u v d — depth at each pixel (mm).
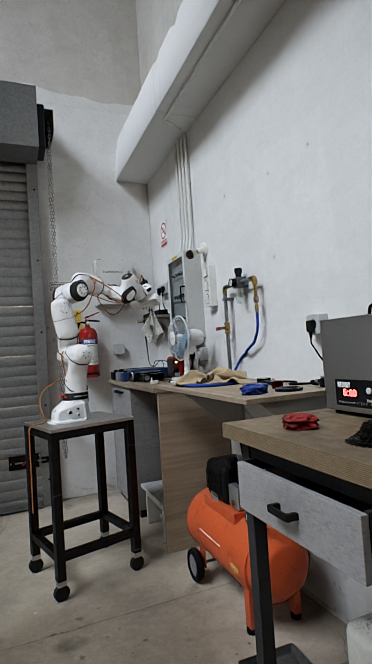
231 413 2356
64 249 3506
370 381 1121
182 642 1635
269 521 1024
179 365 2918
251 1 1868
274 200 2025
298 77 1822
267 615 1172
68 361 2215
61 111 3568
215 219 2602
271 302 2088
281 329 2021
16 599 2008
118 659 1567
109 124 3713
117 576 2155
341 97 1599
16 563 2366
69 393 2221
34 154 3205
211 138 2602
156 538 2564
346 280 1618
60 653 1620
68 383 2225
